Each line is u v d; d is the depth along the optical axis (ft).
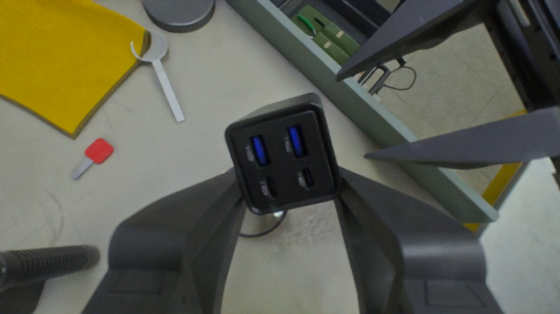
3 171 0.985
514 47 0.500
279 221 1.036
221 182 0.365
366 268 0.338
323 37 3.003
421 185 1.155
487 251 1.107
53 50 1.108
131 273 0.234
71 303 0.909
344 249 1.060
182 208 0.282
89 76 1.096
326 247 1.053
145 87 1.128
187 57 1.185
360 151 1.171
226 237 0.374
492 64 5.236
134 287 0.224
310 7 3.155
